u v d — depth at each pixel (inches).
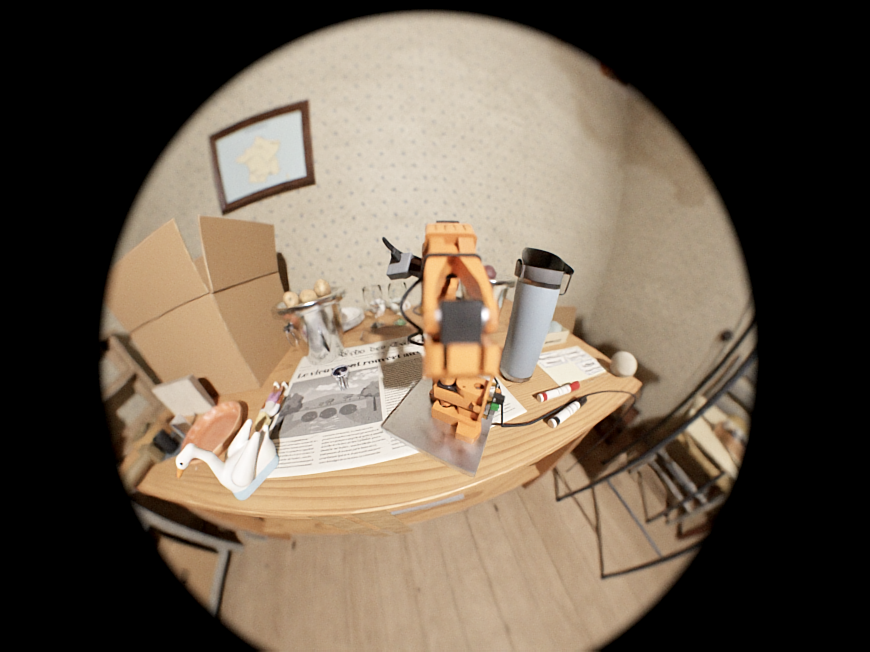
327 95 10.22
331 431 10.18
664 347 25.49
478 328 4.26
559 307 40.62
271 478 7.01
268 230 13.56
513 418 10.78
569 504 24.77
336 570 17.78
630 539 14.49
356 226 22.94
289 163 14.42
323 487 7.21
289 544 19.47
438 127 16.62
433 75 11.06
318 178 17.29
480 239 28.58
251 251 11.70
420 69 10.20
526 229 28.90
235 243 9.36
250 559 14.56
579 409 10.61
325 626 9.76
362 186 19.84
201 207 11.79
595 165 21.41
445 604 14.51
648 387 30.50
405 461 8.78
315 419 10.93
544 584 14.45
